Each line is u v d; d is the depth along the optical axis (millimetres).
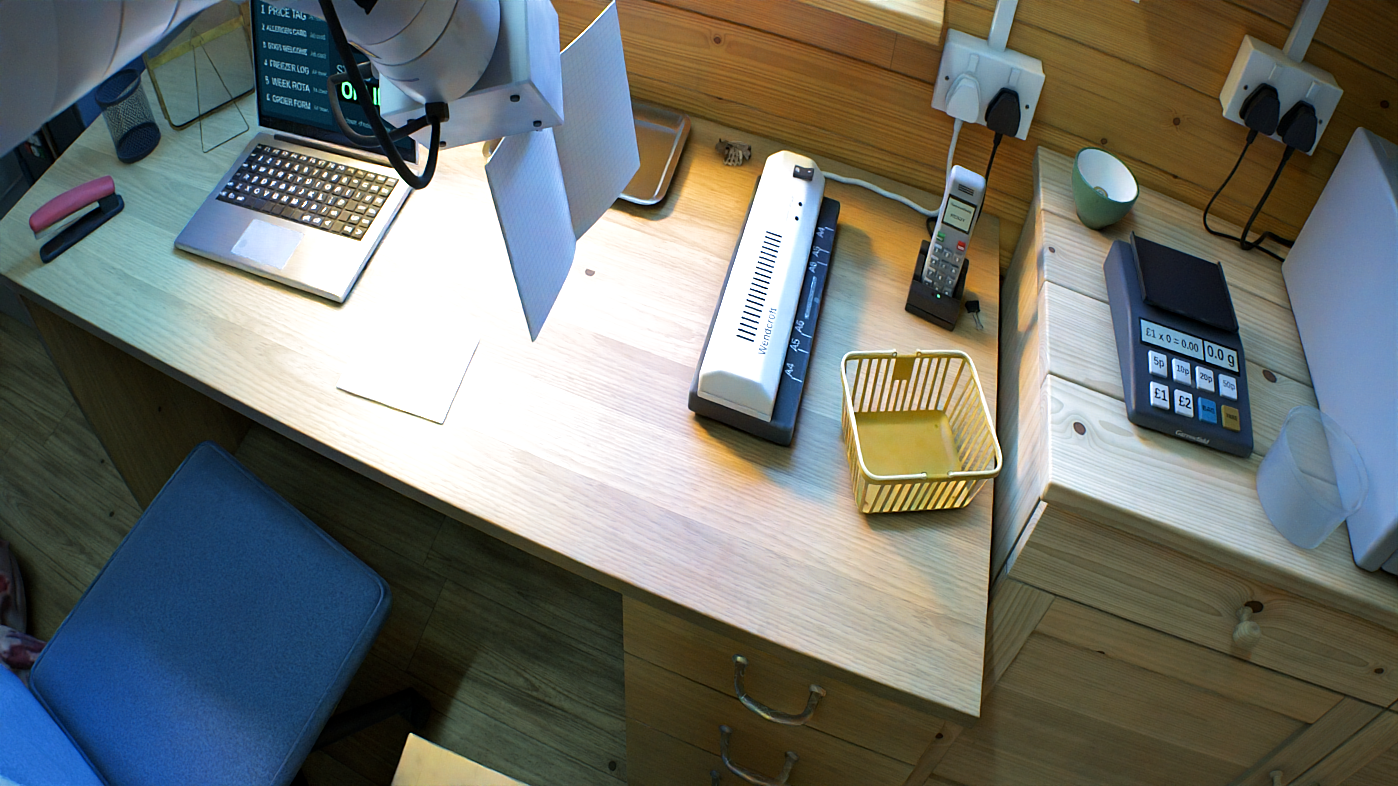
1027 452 898
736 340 873
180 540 1067
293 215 1044
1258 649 807
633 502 845
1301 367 852
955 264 979
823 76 1127
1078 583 848
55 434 1698
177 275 990
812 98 1154
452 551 1628
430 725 1421
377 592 1075
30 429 1699
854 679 759
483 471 854
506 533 821
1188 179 1003
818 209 1040
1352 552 704
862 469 788
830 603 792
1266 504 735
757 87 1175
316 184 1082
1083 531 797
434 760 692
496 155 550
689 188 1138
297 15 1057
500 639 1529
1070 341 847
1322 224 850
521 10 430
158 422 1451
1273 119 847
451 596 1572
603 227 1081
